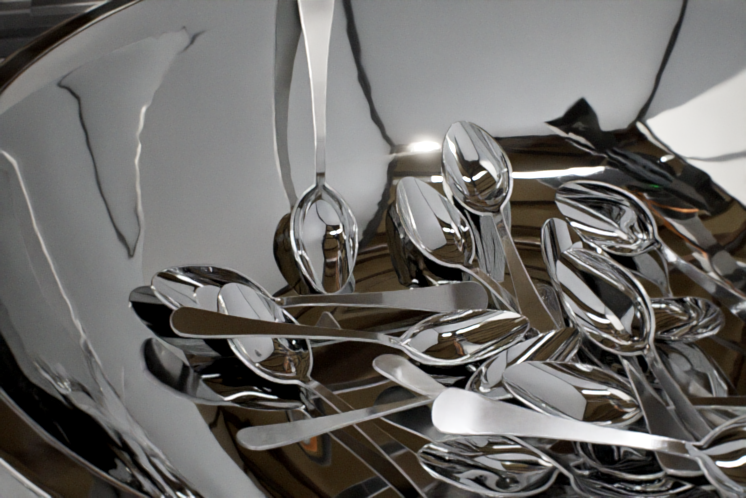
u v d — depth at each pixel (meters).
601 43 0.532
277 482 0.412
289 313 0.489
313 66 0.511
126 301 0.449
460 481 0.400
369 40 0.538
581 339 0.442
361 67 0.540
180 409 0.428
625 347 0.431
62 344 0.401
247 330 0.450
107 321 0.434
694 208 0.509
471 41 0.543
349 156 0.538
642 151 0.527
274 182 0.522
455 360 0.463
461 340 0.471
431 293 0.490
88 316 0.426
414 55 0.543
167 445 0.406
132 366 0.429
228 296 0.464
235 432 0.430
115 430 0.390
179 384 0.439
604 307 0.443
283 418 0.441
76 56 0.454
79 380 0.395
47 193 0.432
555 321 0.471
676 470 0.366
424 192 0.529
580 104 0.539
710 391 0.442
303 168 0.530
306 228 0.514
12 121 0.419
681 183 0.515
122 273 0.455
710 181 0.508
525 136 0.545
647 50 0.524
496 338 0.464
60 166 0.442
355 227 0.510
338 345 0.475
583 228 0.519
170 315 0.462
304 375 0.451
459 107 0.547
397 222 0.532
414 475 0.408
